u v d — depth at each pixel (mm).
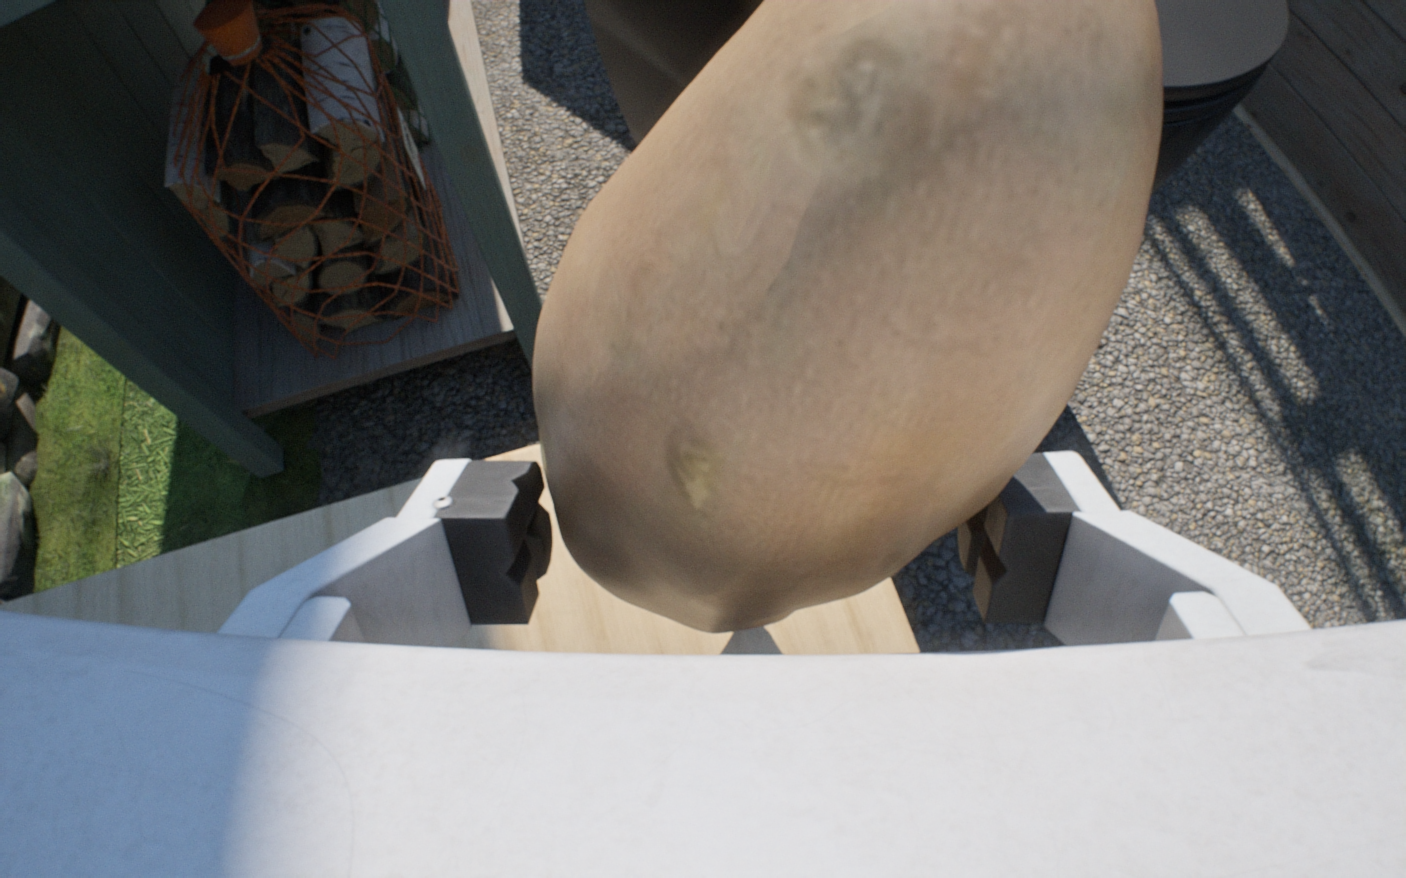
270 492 1071
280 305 947
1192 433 1086
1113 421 1098
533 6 1565
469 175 720
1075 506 85
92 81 766
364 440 1118
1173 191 1298
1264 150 1354
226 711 51
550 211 1295
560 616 228
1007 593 91
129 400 1168
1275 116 1297
